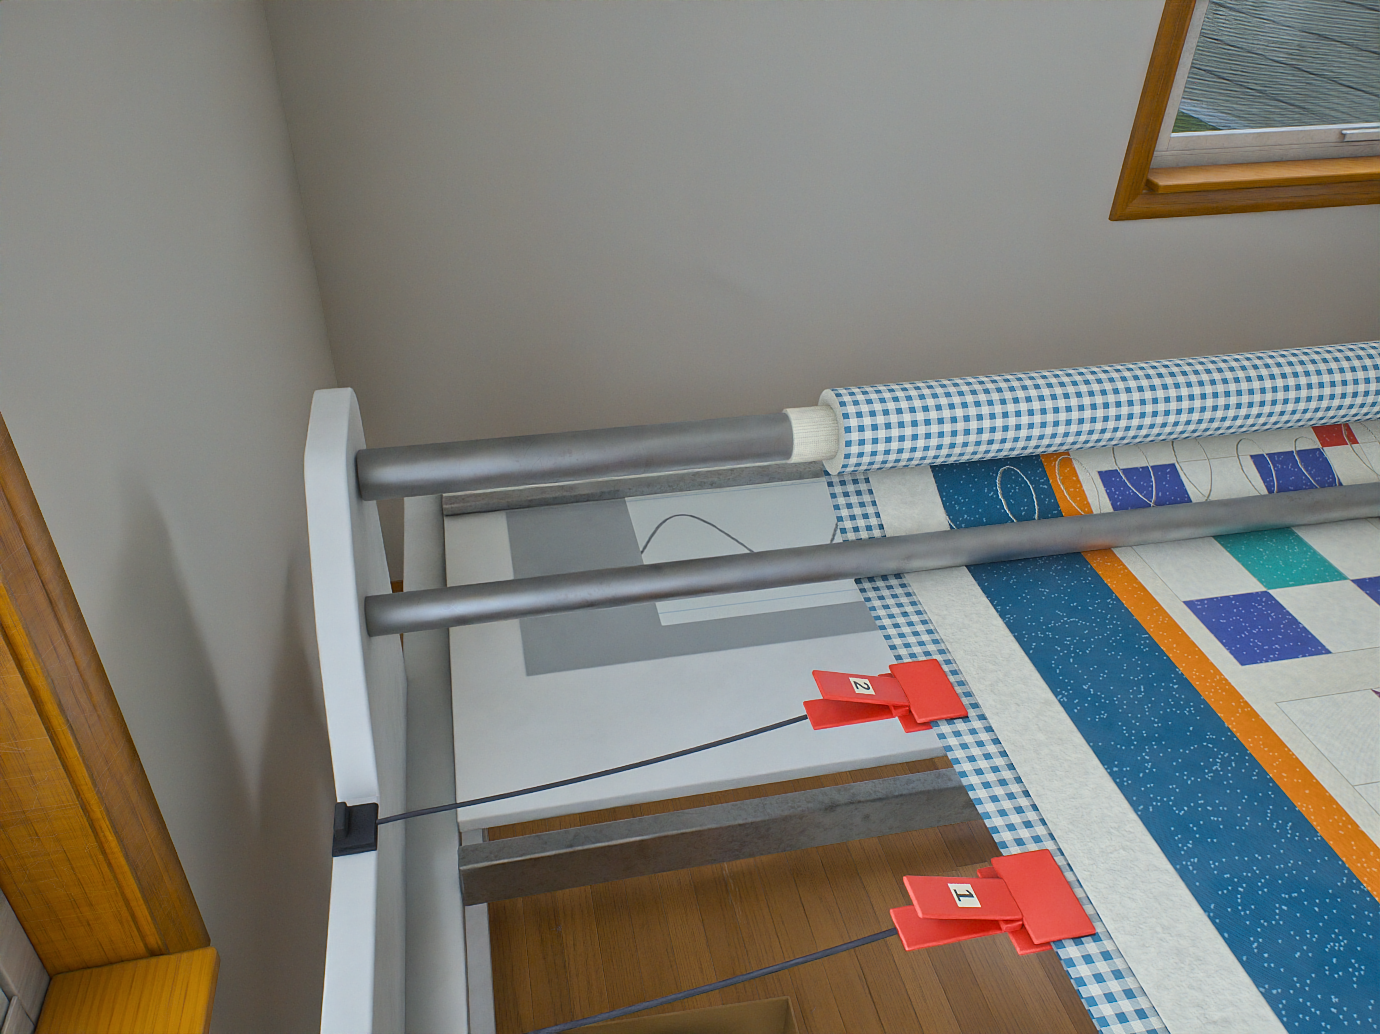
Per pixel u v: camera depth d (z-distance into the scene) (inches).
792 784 78.58
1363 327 98.67
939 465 38.75
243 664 42.27
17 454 22.36
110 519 29.20
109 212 31.98
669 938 68.10
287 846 46.85
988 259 86.15
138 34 37.30
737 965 66.70
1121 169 84.12
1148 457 40.03
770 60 73.61
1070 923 25.31
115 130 33.47
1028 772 29.23
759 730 31.05
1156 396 37.70
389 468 33.39
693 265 80.95
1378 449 41.50
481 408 83.98
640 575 33.64
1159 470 39.80
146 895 28.17
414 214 74.35
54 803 24.96
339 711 30.45
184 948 30.34
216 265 45.01
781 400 89.57
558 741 39.99
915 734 40.74
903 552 35.22
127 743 26.92
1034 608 34.90
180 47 43.12
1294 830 27.87
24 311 25.10
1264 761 29.77
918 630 34.04
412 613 32.23
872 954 67.57
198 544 37.61
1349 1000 24.09
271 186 60.79
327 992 26.04
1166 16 77.38
